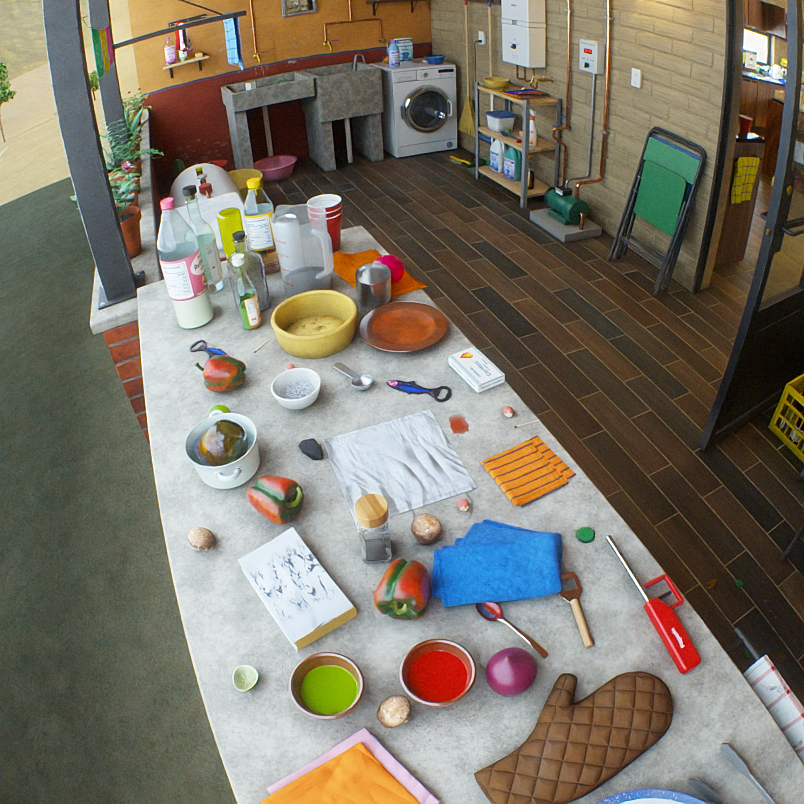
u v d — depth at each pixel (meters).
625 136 3.144
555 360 2.685
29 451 2.396
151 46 3.867
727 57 2.130
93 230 1.479
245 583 0.870
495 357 2.720
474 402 1.156
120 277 1.607
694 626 0.755
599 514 0.934
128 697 1.538
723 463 2.142
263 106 4.553
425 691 0.704
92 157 1.346
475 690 0.725
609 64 2.949
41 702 1.474
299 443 1.096
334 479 1.026
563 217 3.644
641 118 2.943
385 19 4.530
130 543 2.010
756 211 4.139
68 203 5.094
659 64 2.599
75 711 1.472
